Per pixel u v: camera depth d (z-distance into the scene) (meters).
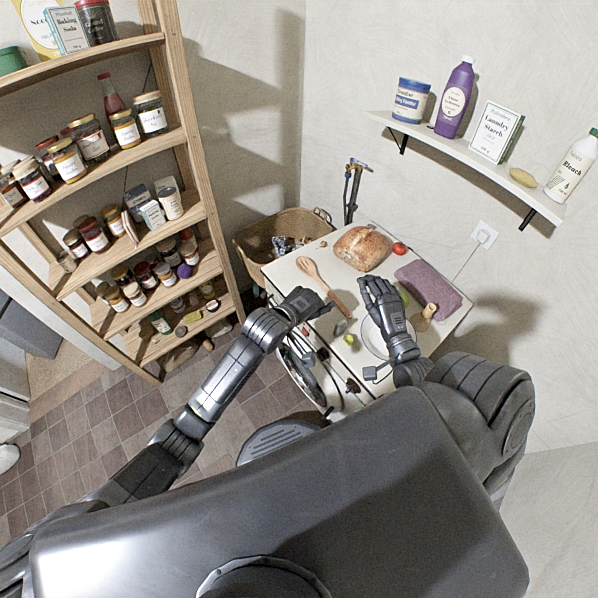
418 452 0.114
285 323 0.495
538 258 0.584
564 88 0.291
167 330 1.279
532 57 0.301
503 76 0.381
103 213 0.711
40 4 0.206
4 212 0.452
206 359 1.563
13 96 0.343
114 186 0.788
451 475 0.106
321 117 0.997
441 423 0.125
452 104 0.470
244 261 1.248
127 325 0.965
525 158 0.470
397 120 0.603
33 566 0.062
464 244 0.808
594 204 0.371
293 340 0.502
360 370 0.672
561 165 0.364
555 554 0.375
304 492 0.104
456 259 0.873
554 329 0.621
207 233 1.236
